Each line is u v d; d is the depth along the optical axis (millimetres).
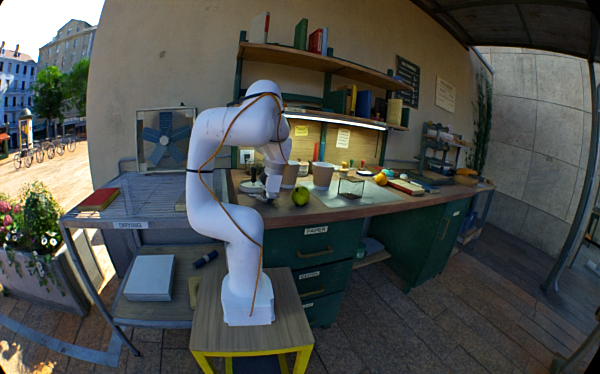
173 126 960
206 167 400
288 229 670
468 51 1746
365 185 1047
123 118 882
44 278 481
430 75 1586
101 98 778
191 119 1051
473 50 1776
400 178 1310
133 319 583
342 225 751
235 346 345
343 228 758
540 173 1574
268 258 679
